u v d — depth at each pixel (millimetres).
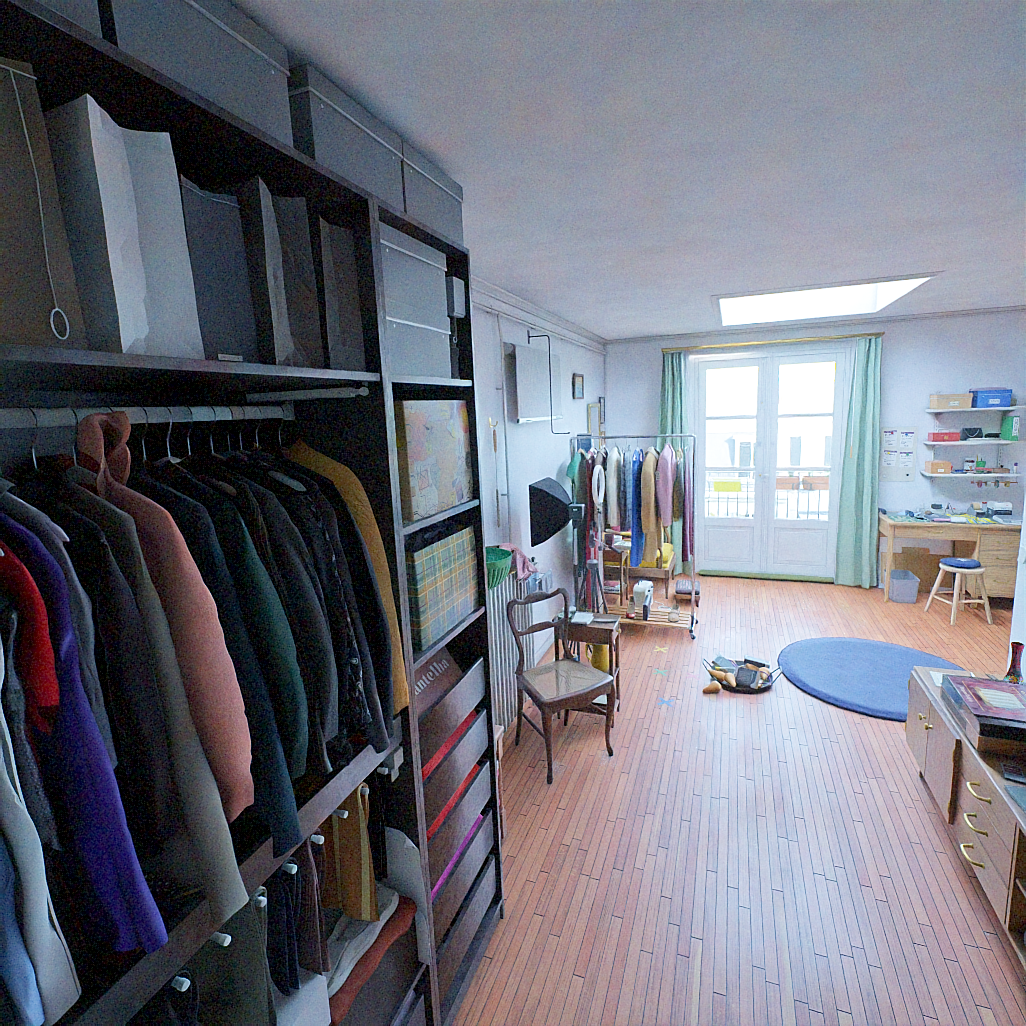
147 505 891
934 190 1979
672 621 4532
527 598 3063
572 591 5097
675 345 5865
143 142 803
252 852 982
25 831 640
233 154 1002
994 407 4810
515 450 3691
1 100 644
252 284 1030
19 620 711
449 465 1657
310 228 1157
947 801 2251
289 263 1086
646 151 1580
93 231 754
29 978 634
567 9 1004
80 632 768
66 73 754
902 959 1863
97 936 829
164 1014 876
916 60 1202
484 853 1922
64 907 714
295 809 982
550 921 2055
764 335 5555
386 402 1313
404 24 1025
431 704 1673
